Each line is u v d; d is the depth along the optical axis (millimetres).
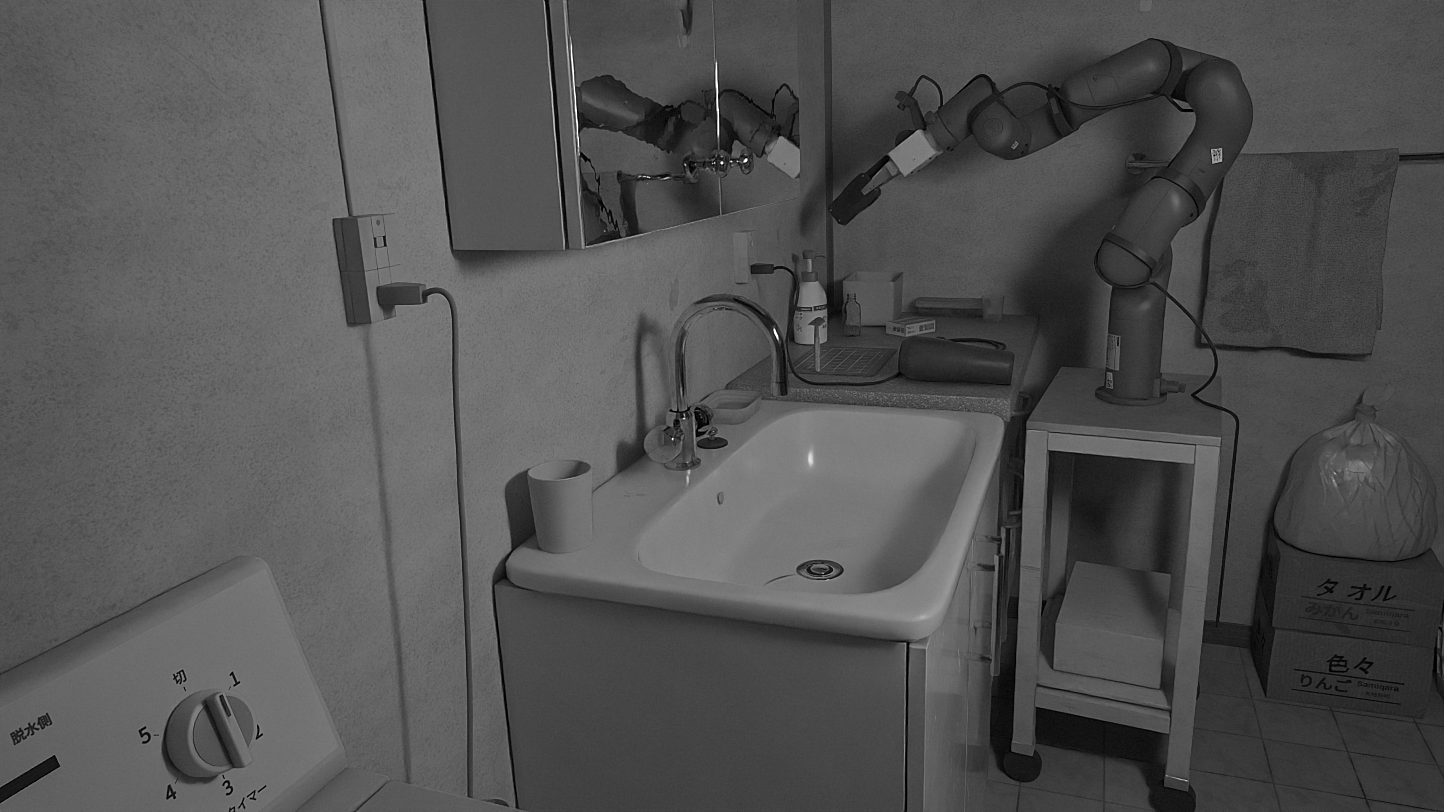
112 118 656
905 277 2416
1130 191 2190
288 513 821
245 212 762
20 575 616
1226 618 2359
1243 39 2041
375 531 923
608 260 1332
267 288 786
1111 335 1799
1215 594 2353
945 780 1149
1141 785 1881
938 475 1594
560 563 1090
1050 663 1907
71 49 627
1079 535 2432
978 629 1433
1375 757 1936
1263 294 2068
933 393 1660
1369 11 1954
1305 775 1891
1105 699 1802
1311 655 2087
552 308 1202
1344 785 1858
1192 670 1698
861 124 2358
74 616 651
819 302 2065
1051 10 2152
